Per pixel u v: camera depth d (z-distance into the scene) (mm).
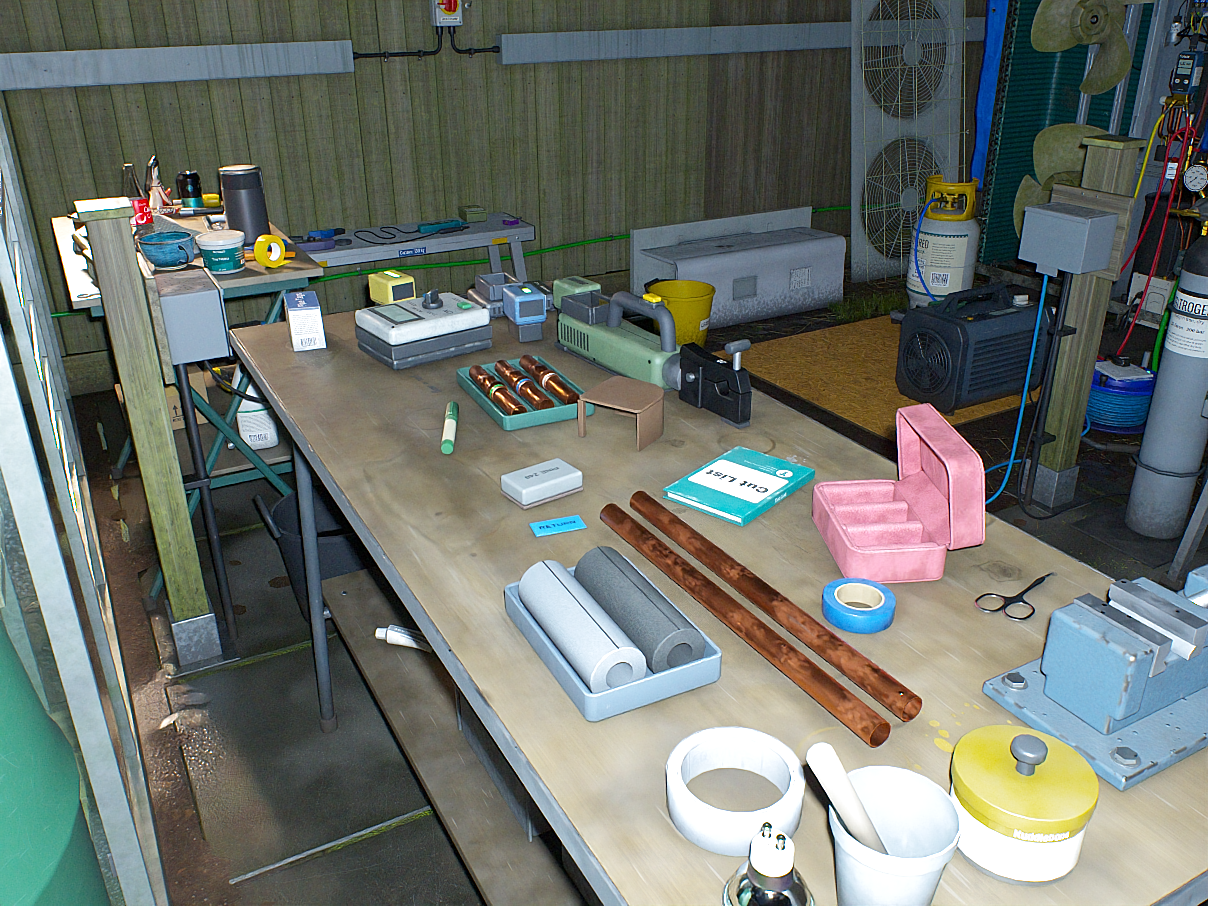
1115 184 2433
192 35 3388
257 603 2405
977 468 930
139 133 3421
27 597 2436
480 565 1012
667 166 4444
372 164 3832
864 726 752
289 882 1657
